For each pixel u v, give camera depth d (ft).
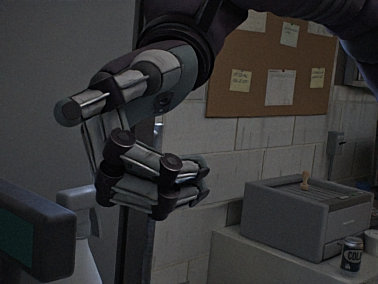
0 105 2.546
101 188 1.065
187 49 1.349
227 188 7.262
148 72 1.097
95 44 2.859
